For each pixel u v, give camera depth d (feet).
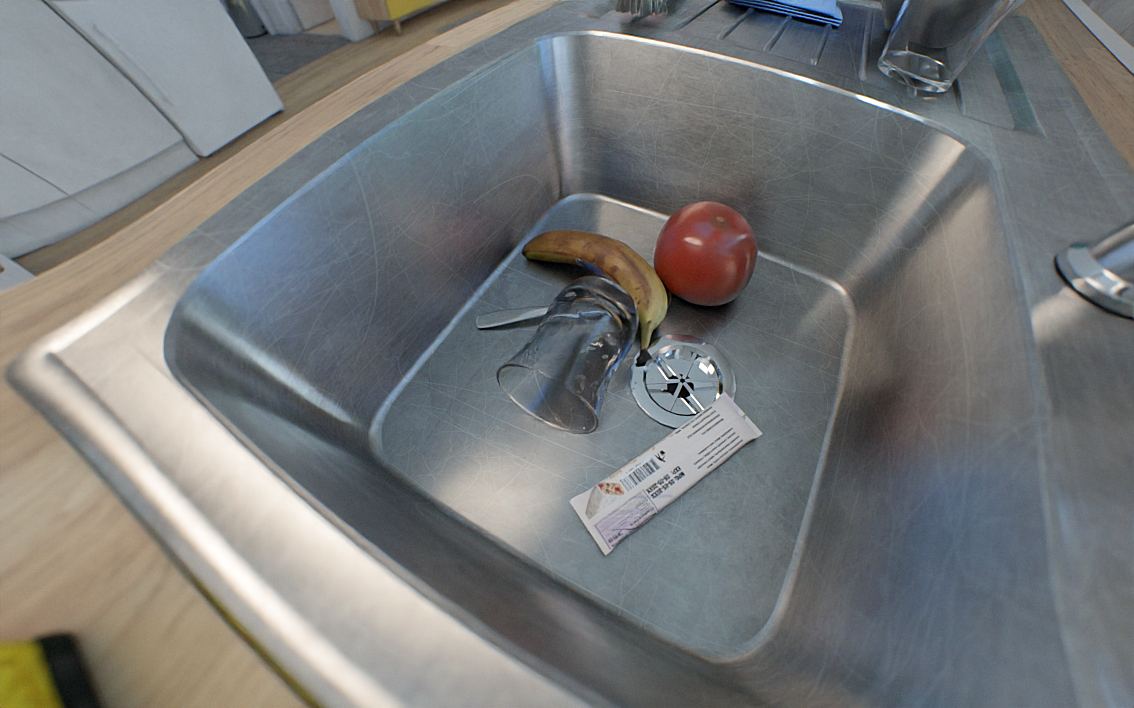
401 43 8.997
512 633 0.339
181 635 0.304
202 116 5.902
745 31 1.101
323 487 0.438
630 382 1.063
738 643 0.748
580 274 1.270
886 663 0.444
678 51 0.960
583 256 1.179
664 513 0.894
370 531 0.392
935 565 0.455
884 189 0.953
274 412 0.652
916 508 0.548
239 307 0.613
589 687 0.299
